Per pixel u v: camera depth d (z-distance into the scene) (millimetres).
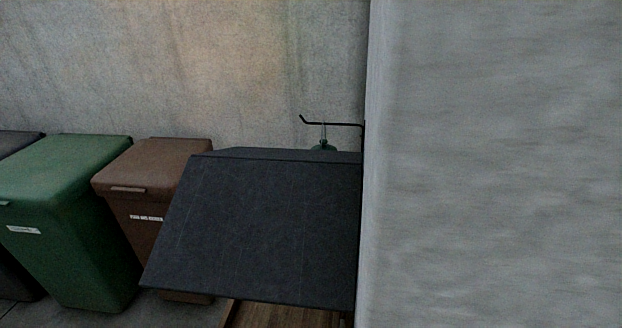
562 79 94
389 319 162
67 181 1624
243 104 1988
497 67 95
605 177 107
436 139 110
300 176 552
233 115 2038
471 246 131
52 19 1903
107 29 1880
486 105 101
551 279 133
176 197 554
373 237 138
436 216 126
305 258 474
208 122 2092
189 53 1876
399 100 105
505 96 99
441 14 91
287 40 1752
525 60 93
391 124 110
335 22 1668
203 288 464
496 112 102
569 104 97
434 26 92
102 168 1818
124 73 2008
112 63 1986
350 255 470
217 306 2174
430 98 103
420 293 149
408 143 112
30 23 1939
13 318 2154
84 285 1957
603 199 111
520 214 119
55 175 1650
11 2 1891
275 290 453
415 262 140
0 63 2115
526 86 97
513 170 111
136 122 2182
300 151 738
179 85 1991
